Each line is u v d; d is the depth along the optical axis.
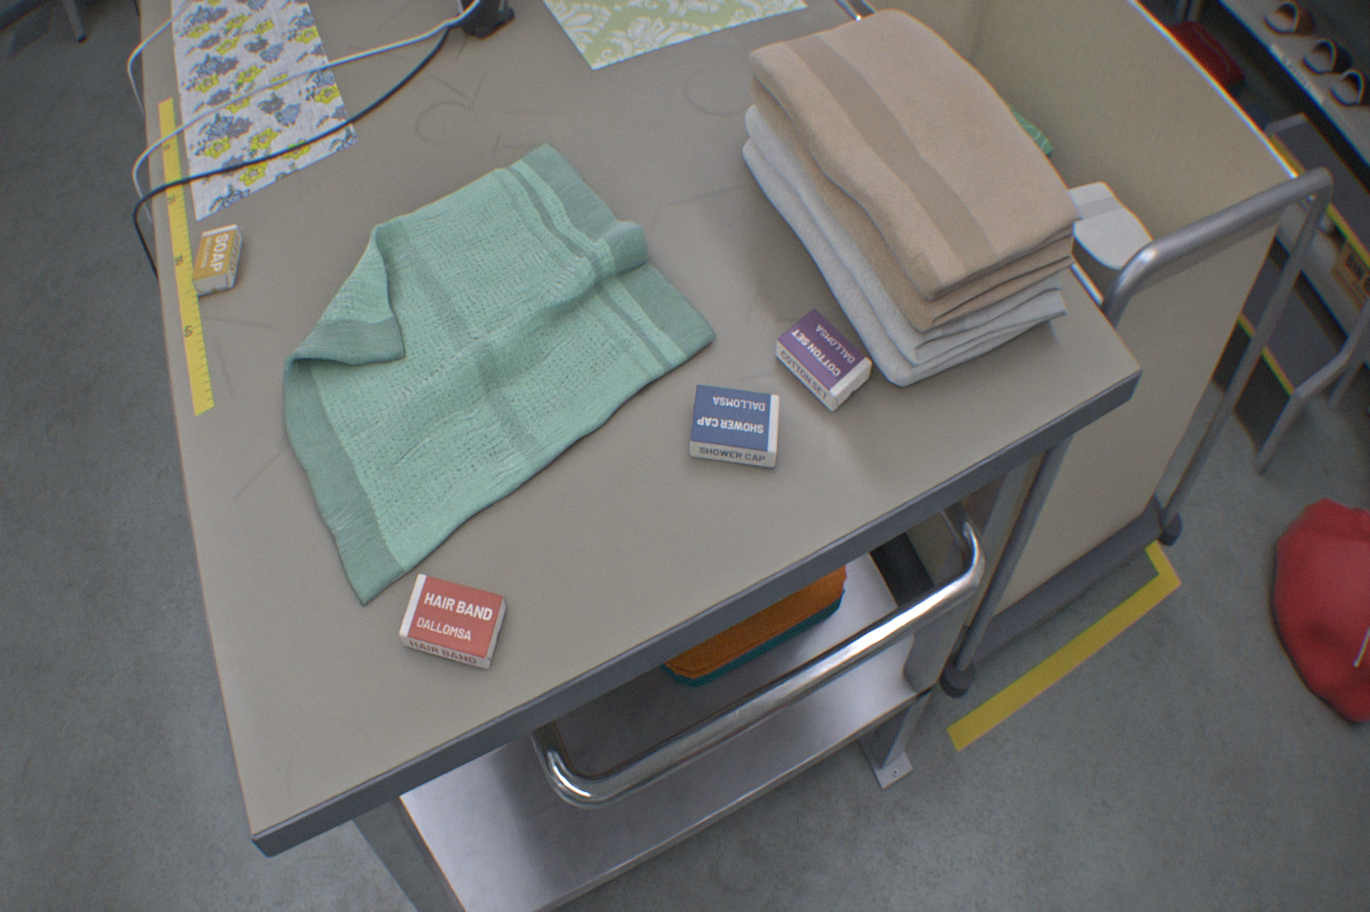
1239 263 1.012
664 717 1.326
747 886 1.457
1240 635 1.554
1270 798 1.400
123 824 1.564
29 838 1.556
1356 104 1.580
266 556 0.762
